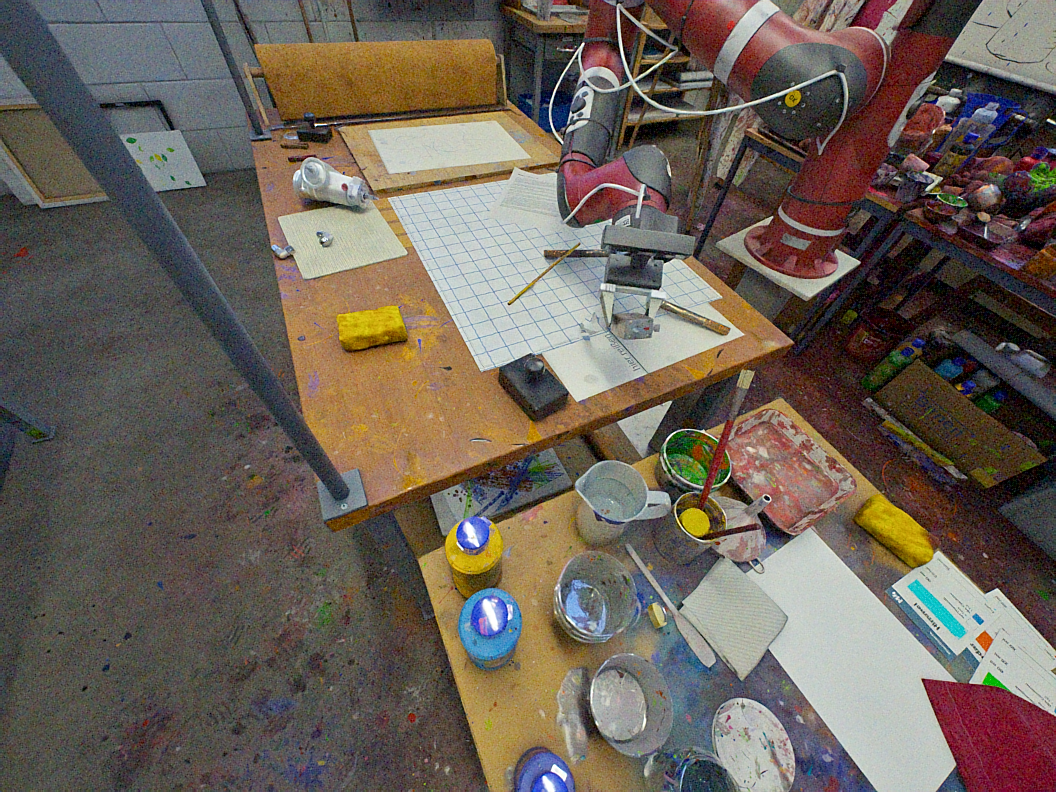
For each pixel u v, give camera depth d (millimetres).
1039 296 1269
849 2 2207
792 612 613
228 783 979
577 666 552
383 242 911
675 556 624
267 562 1286
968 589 655
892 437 1761
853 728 532
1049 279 1270
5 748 987
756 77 635
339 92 1261
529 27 2496
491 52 1375
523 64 3068
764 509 683
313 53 1192
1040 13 1675
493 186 1116
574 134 755
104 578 1225
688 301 867
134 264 2111
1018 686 576
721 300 879
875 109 703
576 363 732
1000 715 544
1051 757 497
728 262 2543
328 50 1206
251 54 2401
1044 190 1355
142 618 1170
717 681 553
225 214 2453
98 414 1562
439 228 968
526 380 652
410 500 583
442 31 2712
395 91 1321
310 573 1276
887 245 1576
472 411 651
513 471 1297
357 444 599
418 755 1035
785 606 618
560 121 3047
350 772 1007
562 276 888
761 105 657
